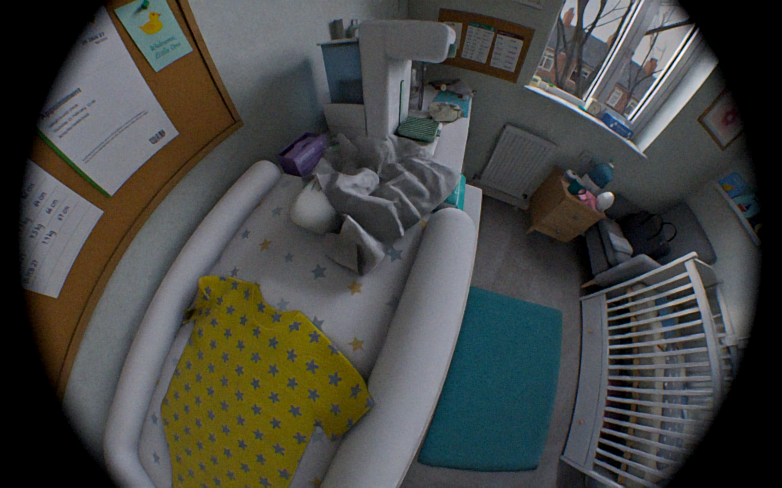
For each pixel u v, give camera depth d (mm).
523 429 621
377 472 89
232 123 247
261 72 252
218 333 174
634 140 590
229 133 249
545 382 755
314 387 157
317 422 137
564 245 1277
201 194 250
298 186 315
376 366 161
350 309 209
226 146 266
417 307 175
